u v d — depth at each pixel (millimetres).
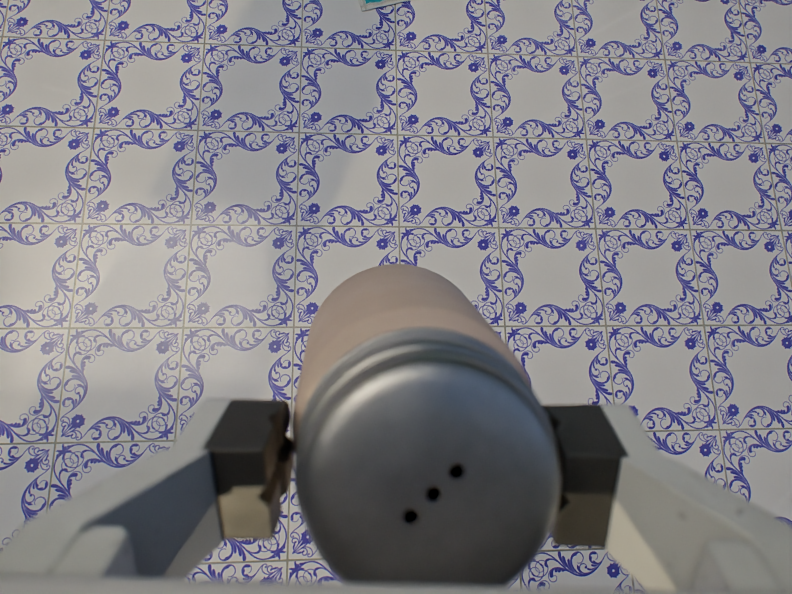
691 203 383
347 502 75
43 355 327
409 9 402
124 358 330
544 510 77
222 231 353
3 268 337
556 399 344
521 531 76
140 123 366
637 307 362
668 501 77
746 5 426
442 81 390
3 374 323
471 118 385
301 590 52
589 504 87
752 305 369
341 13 397
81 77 370
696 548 74
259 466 86
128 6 385
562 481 86
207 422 92
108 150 360
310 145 371
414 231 363
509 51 400
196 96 373
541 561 321
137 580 53
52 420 319
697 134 396
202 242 350
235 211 357
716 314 365
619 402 347
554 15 411
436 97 387
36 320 331
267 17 392
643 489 80
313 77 383
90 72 372
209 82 377
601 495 86
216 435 88
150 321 336
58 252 342
